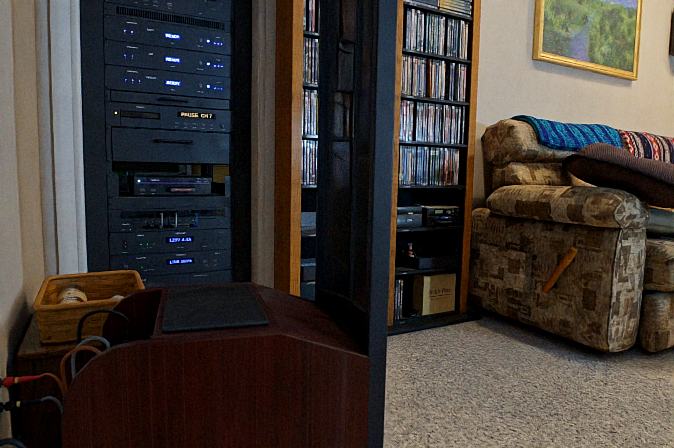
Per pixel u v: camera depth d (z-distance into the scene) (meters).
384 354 0.746
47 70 1.511
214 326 0.696
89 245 1.698
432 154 2.071
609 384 1.524
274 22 1.842
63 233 1.568
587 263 1.733
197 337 0.658
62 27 1.506
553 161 2.239
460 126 2.138
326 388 0.721
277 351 0.689
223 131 1.888
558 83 2.702
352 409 0.739
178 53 1.774
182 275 1.869
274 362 0.689
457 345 1.864
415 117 2.006
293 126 1.723
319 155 0.998
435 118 2.049
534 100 2.619
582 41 2.733
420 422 1.276
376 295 0.730
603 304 1.682
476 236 2.240
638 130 3.142
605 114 2.947
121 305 0.901
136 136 1.733
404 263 2.185
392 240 1.990
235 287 0.922
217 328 0.698
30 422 0.898
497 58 2.452
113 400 0.623
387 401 1.393
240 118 1.917
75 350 0.670
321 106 0.988
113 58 1.670
